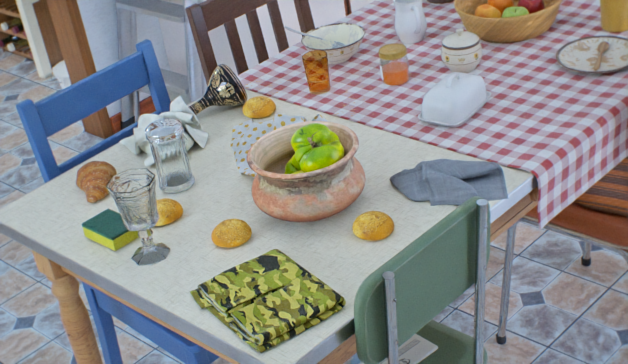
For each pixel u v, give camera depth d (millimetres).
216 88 2491
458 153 2200
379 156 2239
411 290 1817
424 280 1838
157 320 2096
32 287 3397
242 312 1809
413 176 2088
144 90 4173
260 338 1732
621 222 2425
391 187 2125
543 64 2488
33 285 3406
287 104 2515
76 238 2140
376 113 2402
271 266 1919
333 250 1967
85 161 2421
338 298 1801
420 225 1994
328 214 1990
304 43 2669
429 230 1823
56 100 2428
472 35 2490
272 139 2100
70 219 2209
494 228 2156
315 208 1975
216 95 2496
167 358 2987
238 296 1859
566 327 2844
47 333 3173
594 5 2723
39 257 2312
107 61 4139
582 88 2357
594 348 2757
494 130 2255
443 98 2282
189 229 2105
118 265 2033
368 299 1728
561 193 2172
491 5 2707
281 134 2109
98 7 4045
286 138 2112
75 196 2289
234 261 1985
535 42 2597
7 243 3653
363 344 1772
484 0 2766
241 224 2029
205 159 2343
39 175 4046
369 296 1728
